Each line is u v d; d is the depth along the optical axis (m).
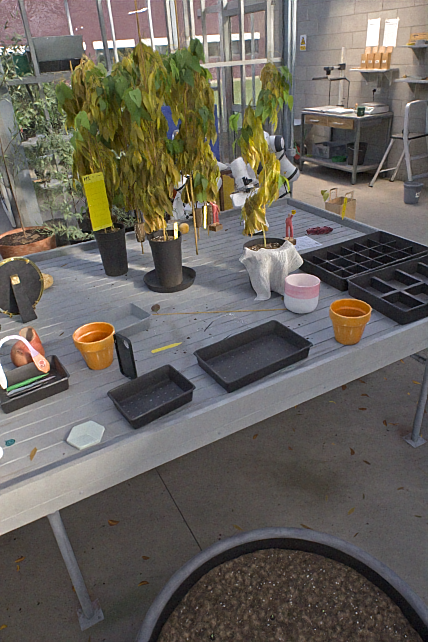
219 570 1.417
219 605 1.325
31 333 1.673
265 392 1.412
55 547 1.868
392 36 5.806
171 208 1.979
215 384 1.503
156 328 1.835
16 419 1.415
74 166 2.313
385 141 6.369
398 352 1.666
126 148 2.166
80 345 1.537
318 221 2.820
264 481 2.088
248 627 1.280
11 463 1.260
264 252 1.924
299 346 1.632
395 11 5.675
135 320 1.900
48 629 1.599
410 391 2.557
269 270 1.968
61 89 2.066
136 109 1.757
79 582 1.514
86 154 2.051
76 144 2.024
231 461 2.202
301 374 1.458
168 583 1.328
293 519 1.911
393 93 6.036
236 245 2.559
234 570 1.419
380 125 6.365
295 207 3.092
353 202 4.503
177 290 2.098
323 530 1.860
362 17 6.119
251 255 1.937
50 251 2.558
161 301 2.041
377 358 1.619
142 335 1.795
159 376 1.512
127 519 1.961
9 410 1.433
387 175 6.507
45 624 1.614
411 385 2.600
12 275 1.876
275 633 1.259
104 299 2.085
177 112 2.042
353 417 2.408
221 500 2.014
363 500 1.969
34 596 1.702
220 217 2.962
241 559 1.446
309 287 1.786
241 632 1.265
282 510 1.952
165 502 2.023
